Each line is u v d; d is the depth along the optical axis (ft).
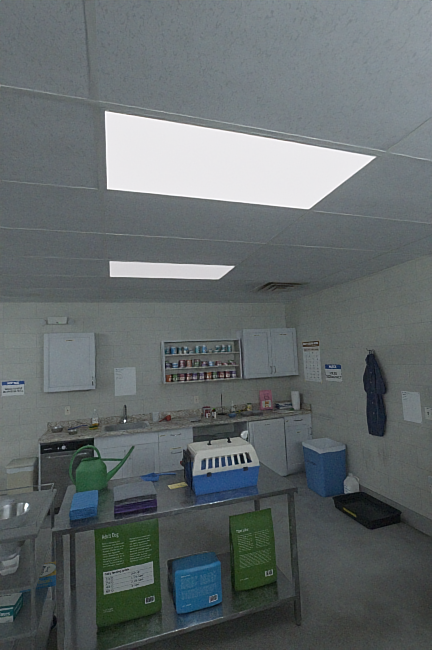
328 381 15.192
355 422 13.516
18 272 10.144
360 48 3.114
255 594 7.212
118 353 15.965
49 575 6.821
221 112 3.882
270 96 3.670
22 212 6.177
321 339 15.658
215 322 17.596
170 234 7.666
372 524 10.784
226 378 16.646
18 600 6.090
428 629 6.784
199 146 4.485
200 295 15.418
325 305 15.322
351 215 7.027
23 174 4.939
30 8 2.609
